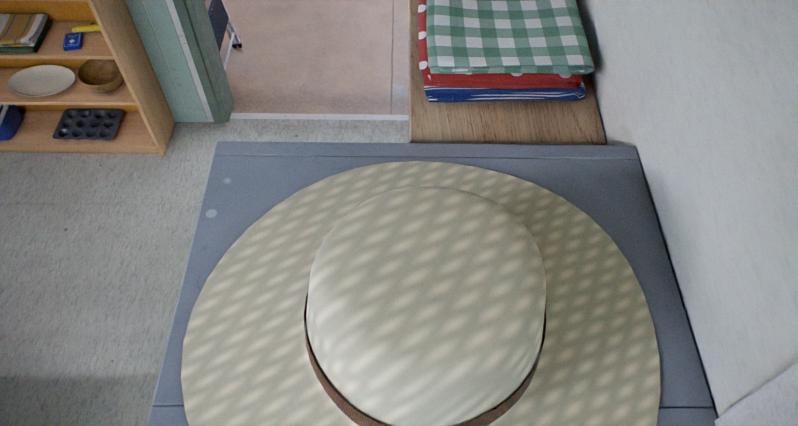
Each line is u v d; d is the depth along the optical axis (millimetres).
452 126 727
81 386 2292
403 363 373
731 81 455
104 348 2383
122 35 2510
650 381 479
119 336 2414
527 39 746
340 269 408
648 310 516
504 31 756
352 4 3733
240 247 545
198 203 2810
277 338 484
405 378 374
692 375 486
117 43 2466
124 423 2215
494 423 443
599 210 582
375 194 578
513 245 422
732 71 454
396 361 374
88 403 2255
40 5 2541
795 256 380
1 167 2915
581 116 741
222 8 3198
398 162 609
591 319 503
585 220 570
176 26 2641
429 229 426
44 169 2913
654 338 501
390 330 382
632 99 648
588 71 722
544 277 423
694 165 511
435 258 411
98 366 2340
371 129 3110
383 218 433
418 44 816
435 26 751
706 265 490
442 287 399
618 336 498
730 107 456
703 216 495
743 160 438
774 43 403
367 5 3730
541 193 588
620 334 499
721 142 468
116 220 2745
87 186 2857
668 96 561
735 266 448
